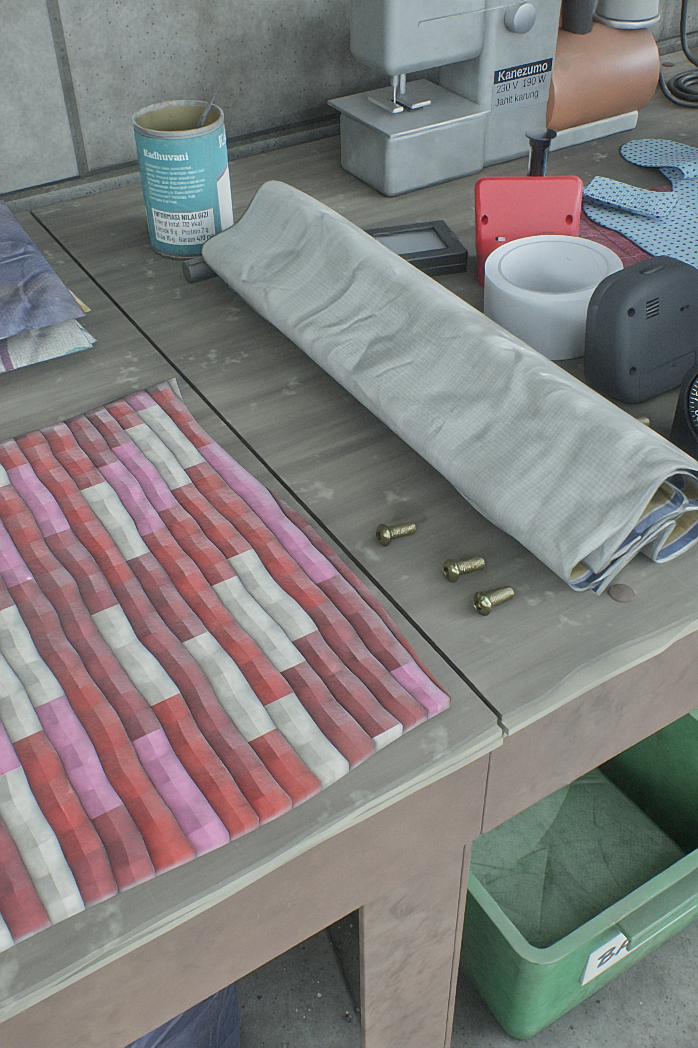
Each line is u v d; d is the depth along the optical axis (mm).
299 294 749
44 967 422
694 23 1323
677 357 709
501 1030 1025
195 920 474
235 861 457
